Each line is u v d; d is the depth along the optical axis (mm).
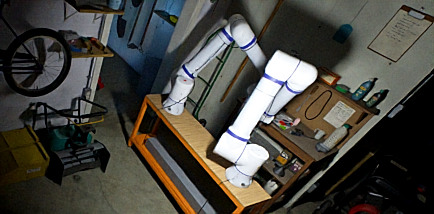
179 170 2801
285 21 2788
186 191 2668
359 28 2380
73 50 2278
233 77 3333
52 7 2178
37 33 1928
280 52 1843
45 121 2691
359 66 2437
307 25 2656
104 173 2888
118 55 4798
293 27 2747
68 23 2331
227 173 2260
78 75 2735
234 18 2375
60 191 2601
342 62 2520
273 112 2259
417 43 2147
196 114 3580
